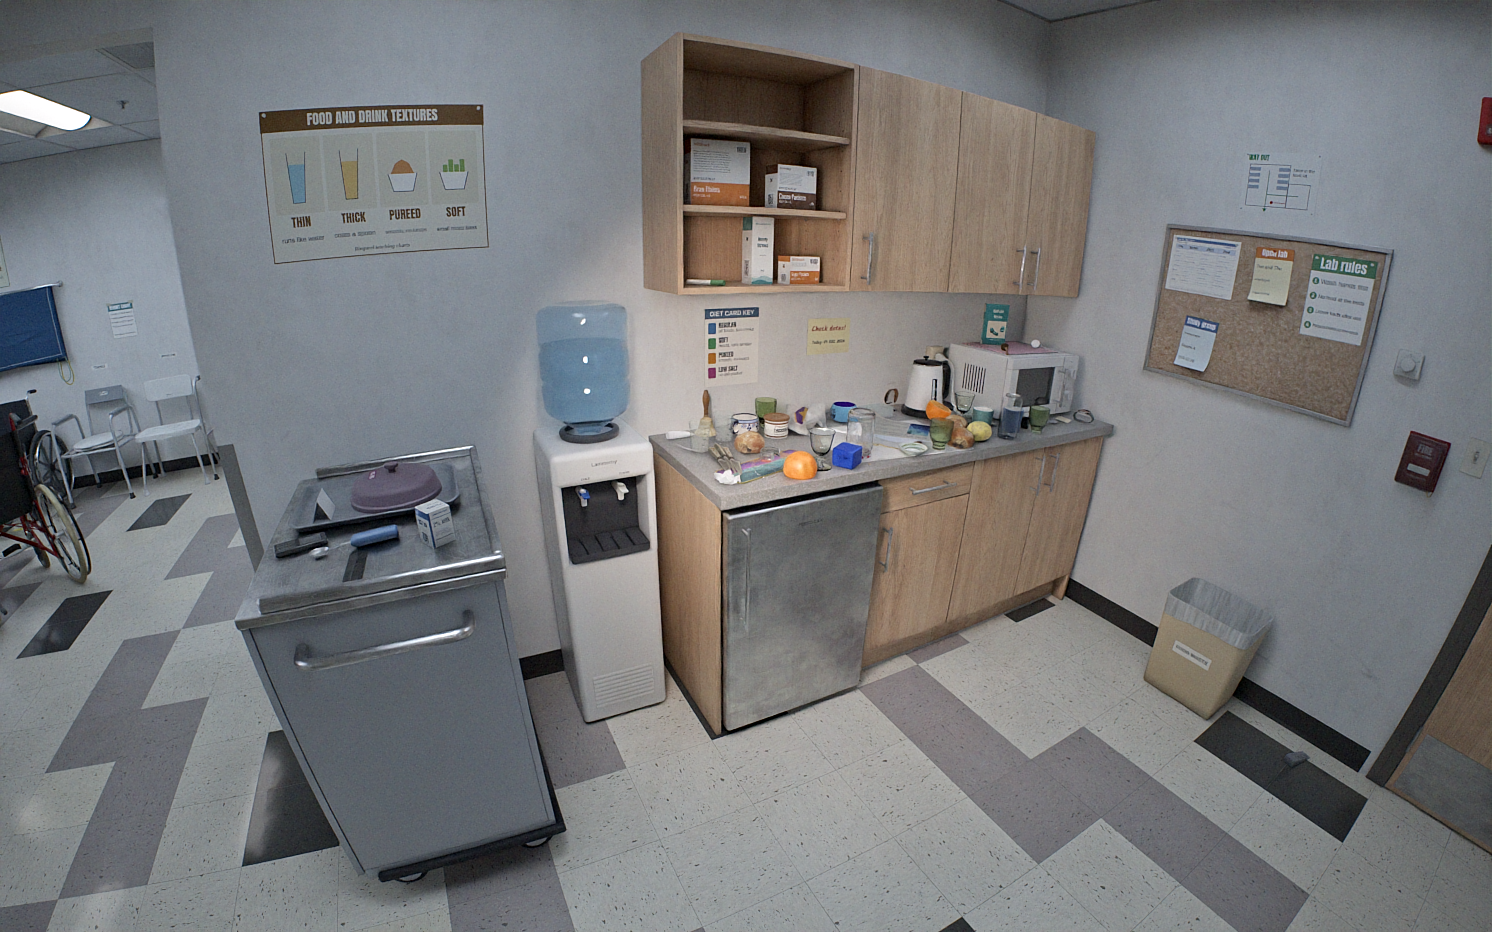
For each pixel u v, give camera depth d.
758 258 1.864
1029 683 2.276
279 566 1.159
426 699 1.220
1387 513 1.553
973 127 1.943
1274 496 1.911
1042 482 2.399
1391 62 1.242
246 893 1.311
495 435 1.920
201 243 1.332
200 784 1.617
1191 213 1.995
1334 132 1.466
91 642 2.192
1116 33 2.044
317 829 1.549
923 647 2.513
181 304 3.934
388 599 1.102
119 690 1.946
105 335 3.700
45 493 2.387
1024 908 1.407
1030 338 2.828
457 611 1.188
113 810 1.445
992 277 2.223
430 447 1.835
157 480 4.090
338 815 1.209
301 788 1.680
